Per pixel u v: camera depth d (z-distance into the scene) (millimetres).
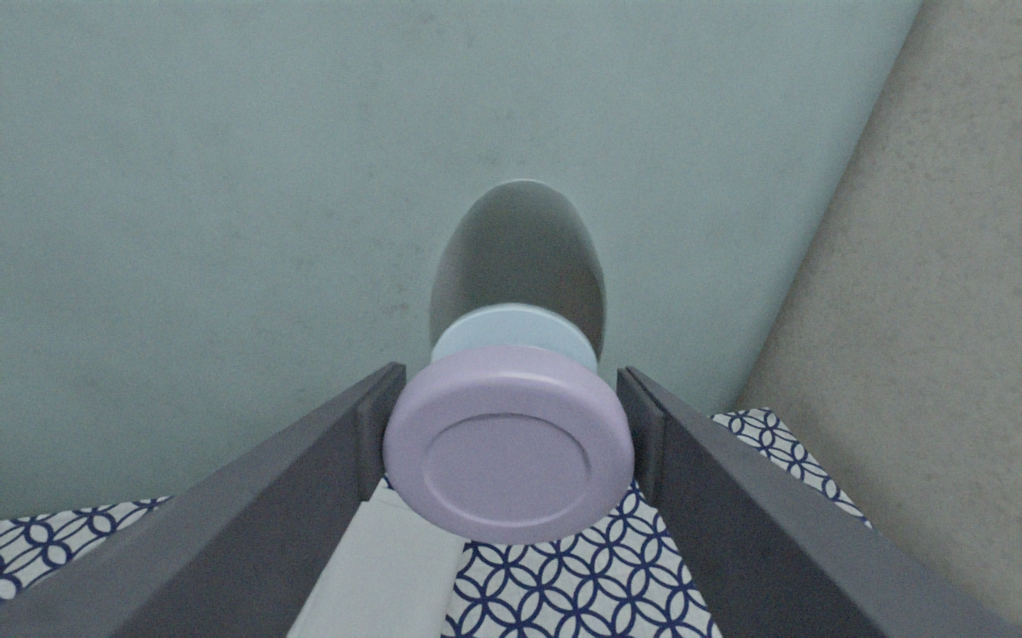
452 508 102
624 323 594
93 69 337
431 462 95
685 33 410
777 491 56
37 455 517
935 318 453
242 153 389
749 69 440
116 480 562
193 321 466
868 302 518
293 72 364
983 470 426
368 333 519
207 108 365
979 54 401
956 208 428
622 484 95
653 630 402
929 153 445
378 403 93
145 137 368
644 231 520
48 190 374
